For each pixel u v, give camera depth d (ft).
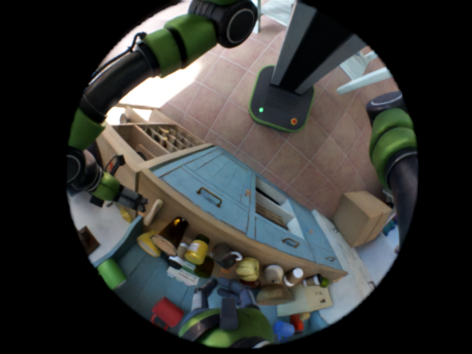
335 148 3.222
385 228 2.435
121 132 1.498
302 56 0.963
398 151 0.165
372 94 2.193
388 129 0.222
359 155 3.128
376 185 3.372
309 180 3.742
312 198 3.976
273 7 1.258
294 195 4.015
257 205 2.756
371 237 2.454
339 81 2.398
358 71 1.607
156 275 1.072
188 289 1.181
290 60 1.145
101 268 0.386
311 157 3.457
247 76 2.829
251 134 3.453
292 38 0.724
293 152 3.484
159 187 0.993
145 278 0.921
